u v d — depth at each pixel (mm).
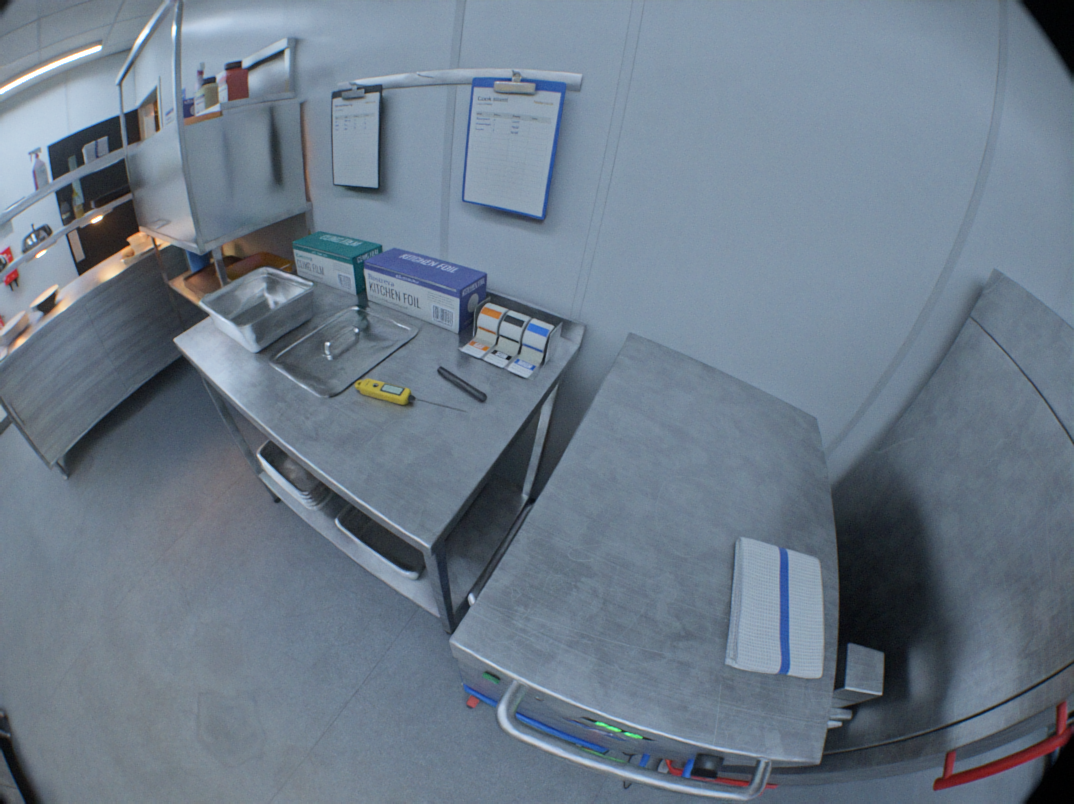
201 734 622
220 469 1470
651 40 449
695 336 802
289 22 640
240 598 1070
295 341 820
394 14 572
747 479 536
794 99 392
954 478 331
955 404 370
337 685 939
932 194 314
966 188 246
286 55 714
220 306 837
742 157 521
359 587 1227
